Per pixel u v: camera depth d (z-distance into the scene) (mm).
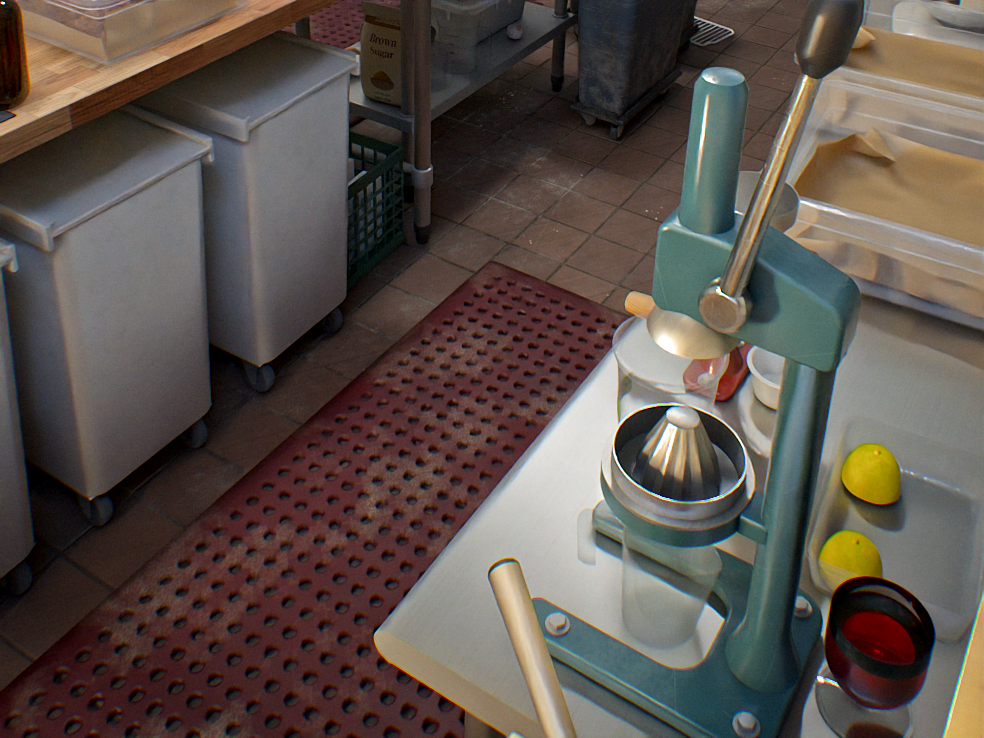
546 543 1119
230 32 1969
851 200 1689
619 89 3433
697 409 1014
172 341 2119
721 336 885
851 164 1768
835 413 1296
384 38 3032
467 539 1120
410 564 2077
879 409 1305
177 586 2011
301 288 2434
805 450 878
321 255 2468
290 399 2452
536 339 2635
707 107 817
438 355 2574
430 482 2242
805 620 1032
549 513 1152
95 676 1859
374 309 2736
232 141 2166
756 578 950
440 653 1010
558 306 2747
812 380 851
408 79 2996
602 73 3438
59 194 1897
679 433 942
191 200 2056
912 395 1328
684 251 865
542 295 2798
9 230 1847
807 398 858
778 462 895
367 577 2038
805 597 1054
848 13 704
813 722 967
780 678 969
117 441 2067
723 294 828
